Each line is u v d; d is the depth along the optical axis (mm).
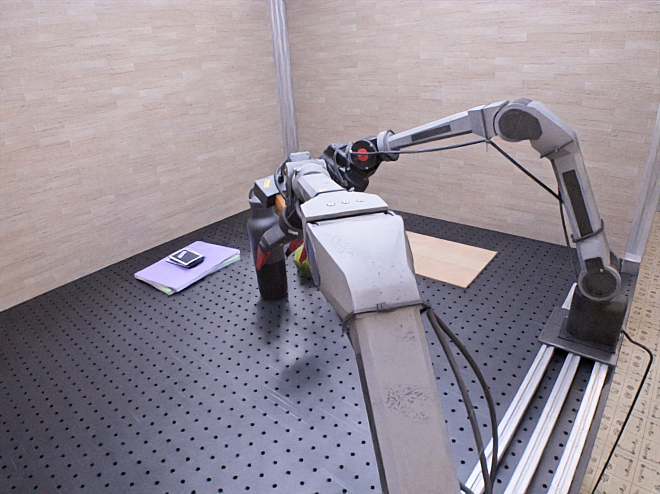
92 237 1092
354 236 339
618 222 945
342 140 1411
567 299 799
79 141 1005
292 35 1370
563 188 598
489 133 611
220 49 1245
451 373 673
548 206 1045
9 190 909
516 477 471
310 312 867
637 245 908
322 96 1392
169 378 709
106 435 598
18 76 863
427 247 1096
